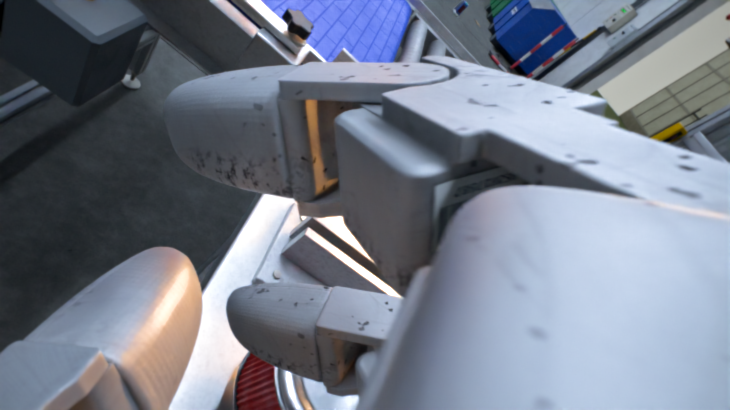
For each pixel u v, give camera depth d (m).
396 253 0.050
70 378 0.051
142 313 0.065
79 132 1.229
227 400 0.277
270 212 0.389
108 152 1.258
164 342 0.067
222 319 0.303
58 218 1.071
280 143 0.069
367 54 0.725
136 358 0.061
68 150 1.180
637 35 4.724
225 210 1.437
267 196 0.397
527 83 0.056
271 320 0.101
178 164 1.405
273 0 0.596
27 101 0.903
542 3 6.115
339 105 0.076
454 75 0.067
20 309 0.925
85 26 0.441
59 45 0.455
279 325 0.100
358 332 0.092
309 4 0.671
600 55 5.313
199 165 0.080
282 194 0.076
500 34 6.316
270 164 0.072
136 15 0.500
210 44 0.563
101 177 1.203
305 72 0.068
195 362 0.276
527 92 0.052
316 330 0.097
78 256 1.057
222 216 1.415
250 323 0.103
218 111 0.071
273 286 0.109
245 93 0.069
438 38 1.131
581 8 6.619
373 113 0.059
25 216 1.024
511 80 0.058
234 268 0.332
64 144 1.181
